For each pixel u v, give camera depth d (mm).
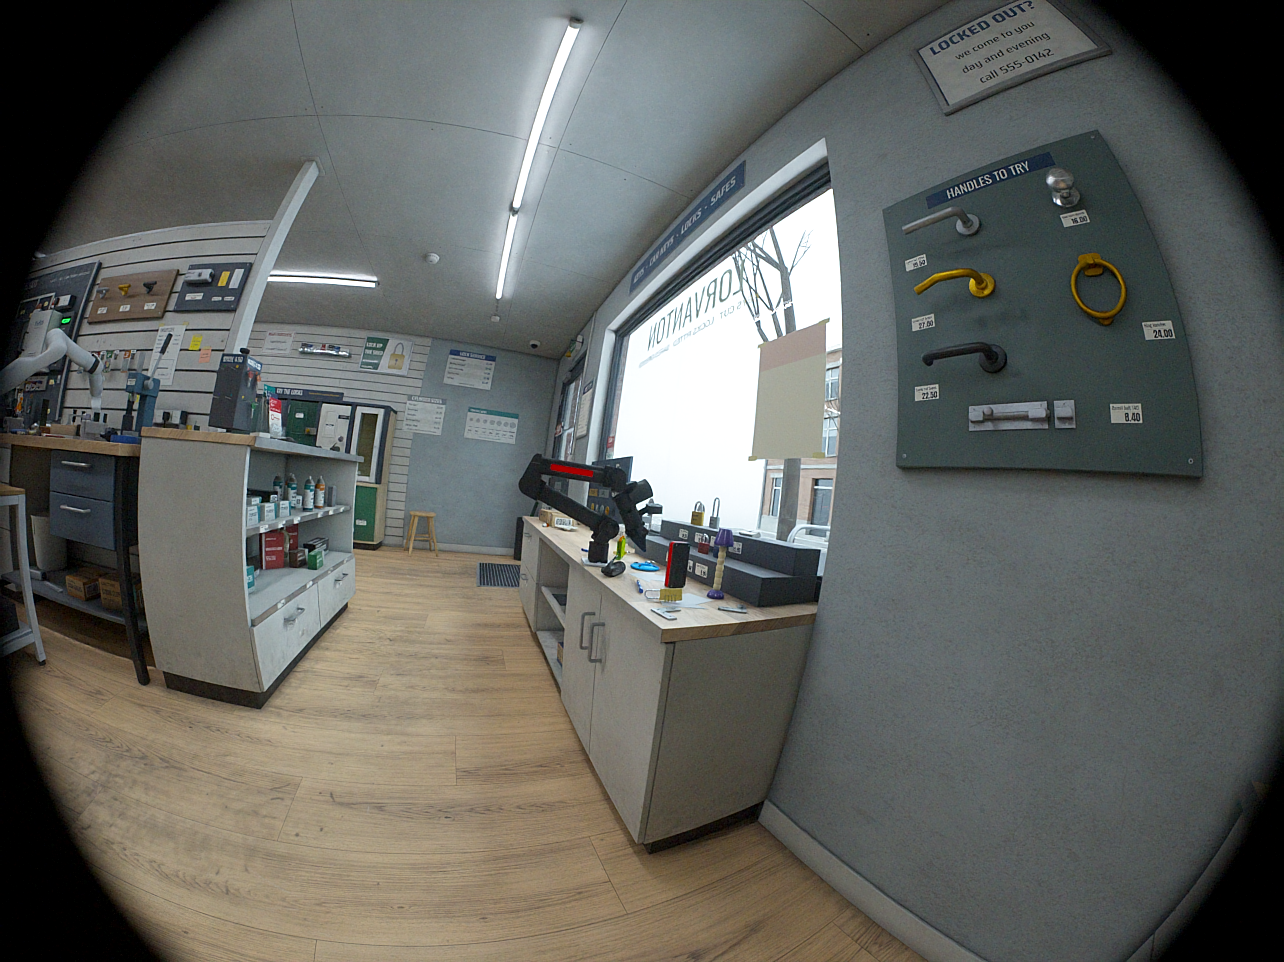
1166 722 149
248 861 253
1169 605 189
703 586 966
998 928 214
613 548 1471
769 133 982
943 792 433
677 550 900
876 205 640
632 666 721
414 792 694
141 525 461
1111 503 287
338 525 1690
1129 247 185
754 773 760
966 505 510
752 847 699
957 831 379
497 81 759
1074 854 185
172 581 535
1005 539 442
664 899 535
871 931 392
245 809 362
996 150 340
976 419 468
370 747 794
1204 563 146
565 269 2276
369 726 883
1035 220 317
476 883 488
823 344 950
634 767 671
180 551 556
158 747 301
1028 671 371
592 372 2742
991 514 468
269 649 780
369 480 3075
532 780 878
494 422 3966
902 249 581
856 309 728
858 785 592
